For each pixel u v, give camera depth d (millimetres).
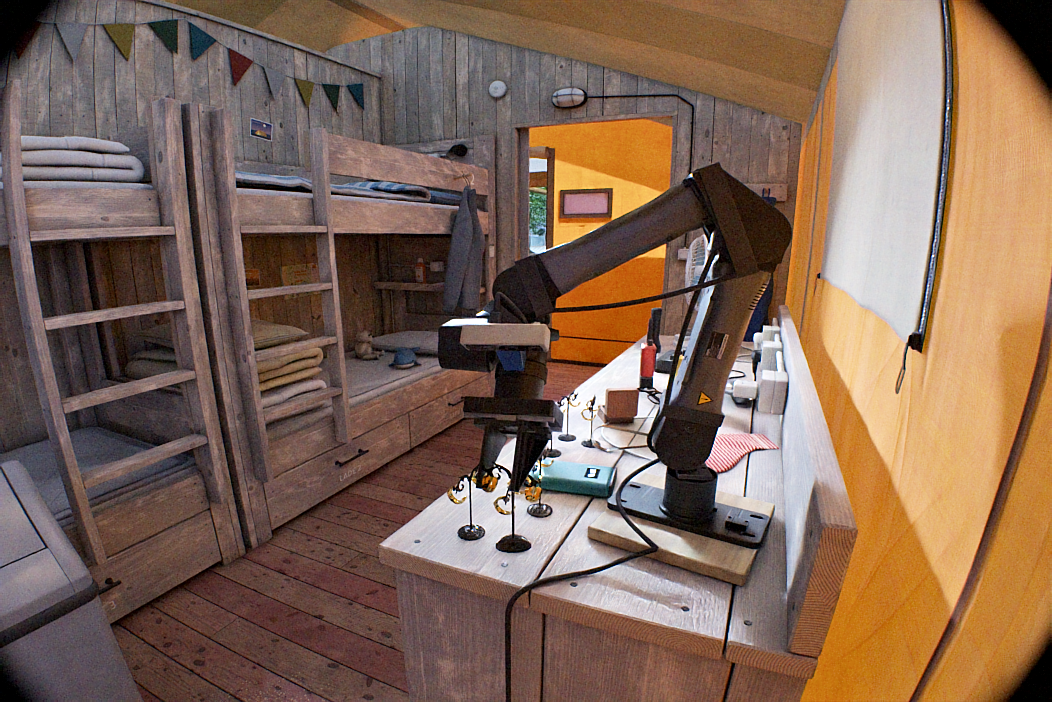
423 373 2954
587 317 4694
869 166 851
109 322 2026
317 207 2012
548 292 579
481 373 3474
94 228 1258
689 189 520
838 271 1133
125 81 2034
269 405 2055
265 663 1384
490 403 567
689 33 1883
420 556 595
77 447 1826
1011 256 329
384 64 3459
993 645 267
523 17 2443
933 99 492
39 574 759
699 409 580
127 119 2081
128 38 1984
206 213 1620
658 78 2727
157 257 2323
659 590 534
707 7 1567
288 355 2116
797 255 2637
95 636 826
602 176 4322
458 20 2892
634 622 494
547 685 579
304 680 1333
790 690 455
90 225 1301
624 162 4222
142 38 2050
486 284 3436
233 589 1701
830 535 397
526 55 3057
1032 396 284
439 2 2611
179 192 1455
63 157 1268
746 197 501
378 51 3451
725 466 820
